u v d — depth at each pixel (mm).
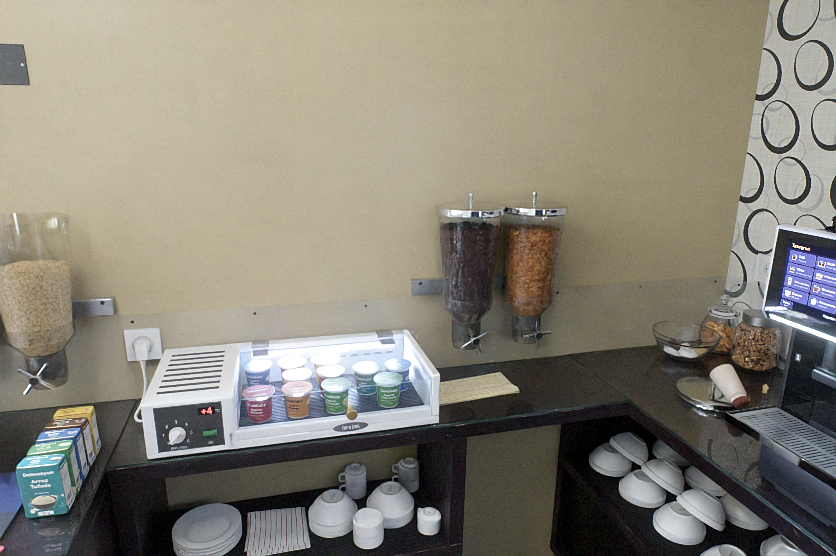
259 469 1592
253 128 1357
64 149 1259
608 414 1466
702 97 1672
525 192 1595
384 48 1391
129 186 1315
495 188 1567
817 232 974
